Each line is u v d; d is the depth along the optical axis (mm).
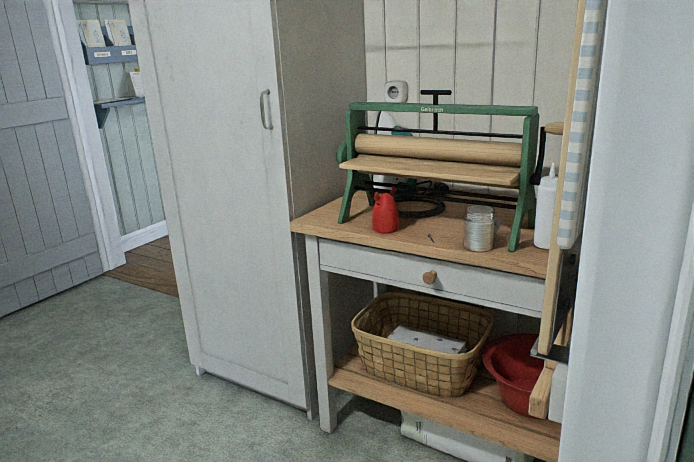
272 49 1425
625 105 441
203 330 2002
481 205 1298
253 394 2009
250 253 1733
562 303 703
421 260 1389
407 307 1895
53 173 2780
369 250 1468
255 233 1691
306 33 1522
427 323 1873
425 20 1659
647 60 424
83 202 2943
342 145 1498
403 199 1674
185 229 1871
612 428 538
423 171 1324
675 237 454
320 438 1773
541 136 1244
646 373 502
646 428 521
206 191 1751
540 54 1515
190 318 2009
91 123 2946
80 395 2055
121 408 1970
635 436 527
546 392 765
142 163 3483
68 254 2897
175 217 1866
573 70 563
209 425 1859
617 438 539
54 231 2829
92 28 3054
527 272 1209
